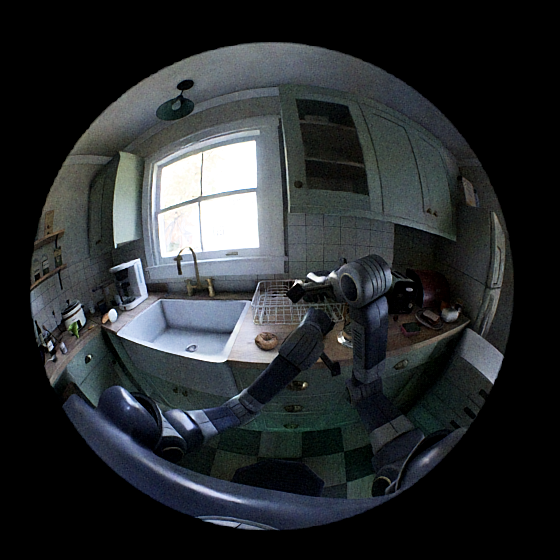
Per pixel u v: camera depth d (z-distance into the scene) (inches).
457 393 7.85
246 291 43.95
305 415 26.24
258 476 15.04
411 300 24.26
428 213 20.00
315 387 22.10
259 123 26.44
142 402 5.59
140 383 33.62
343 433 29.59
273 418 27.45
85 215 23.02
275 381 11.16
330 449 25.28
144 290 39.43
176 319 41.99
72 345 12.10
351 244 37.03
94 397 12.43
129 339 22.05
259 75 12.16
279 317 30.35
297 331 11.02
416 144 13.44
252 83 15.88
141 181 32.66
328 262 39.23
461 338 14.50
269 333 24.26
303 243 38.20
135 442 2.24
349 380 12.63
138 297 37.37
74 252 21.20
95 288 31.47
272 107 24.09
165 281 44.93
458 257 20.72
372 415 7.62
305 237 37.65
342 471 16.52
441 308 22.96
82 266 26.56
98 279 36.28
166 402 32.98
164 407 36.64
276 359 11.31
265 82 15.80
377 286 7.39
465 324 15.42
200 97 17.66
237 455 25.27
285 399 23.85
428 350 18.80
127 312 31.75
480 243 10.10
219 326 41.03
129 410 3.48
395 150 16.56
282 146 29.70
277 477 14.78
